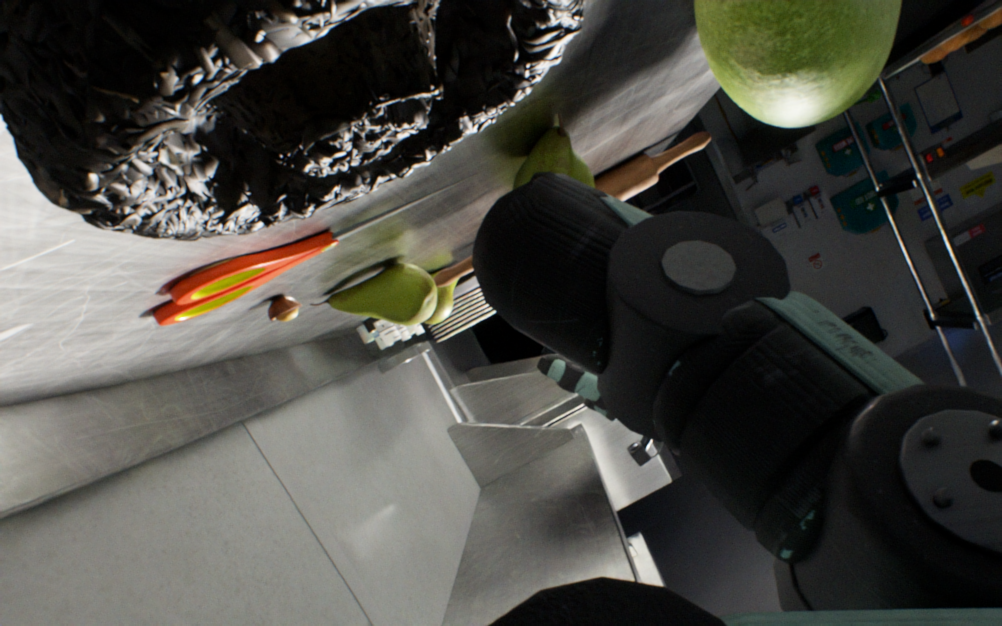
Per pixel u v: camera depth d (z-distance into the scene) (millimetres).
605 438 1868
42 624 415
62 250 246
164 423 573
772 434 79
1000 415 76
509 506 1360
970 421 74
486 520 1350
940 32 1836
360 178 180
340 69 122
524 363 2323
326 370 996
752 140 4430
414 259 705
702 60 495
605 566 873
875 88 4239
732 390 82
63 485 447
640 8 310
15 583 414
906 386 81
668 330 86
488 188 535
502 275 100
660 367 91
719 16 242
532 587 928
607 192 830
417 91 130
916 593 66
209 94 98
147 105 96
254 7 89
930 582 65
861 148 2660
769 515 81
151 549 517
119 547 490
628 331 90
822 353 82
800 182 4856
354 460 978
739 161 4540
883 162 4874
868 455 72
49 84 97
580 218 98
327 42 120
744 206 4855
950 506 67
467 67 166
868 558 69
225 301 417
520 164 509
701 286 89
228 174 157
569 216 98
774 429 79
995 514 67
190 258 323
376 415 1176
